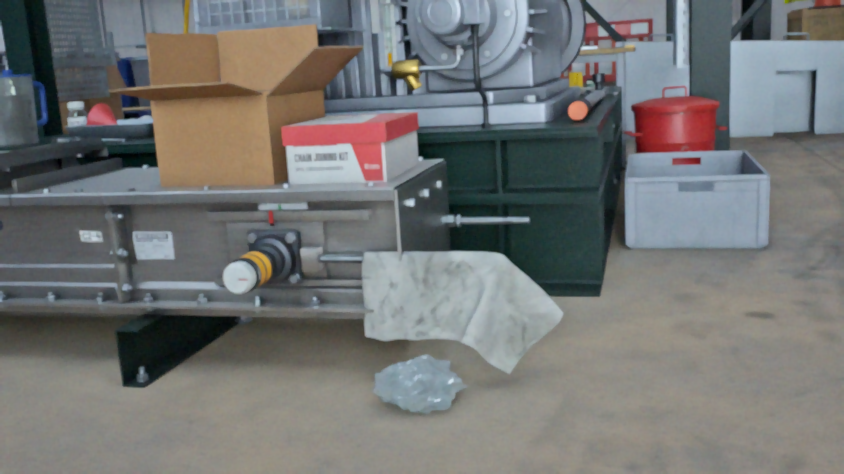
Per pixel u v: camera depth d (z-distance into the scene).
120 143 2.335
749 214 2.421
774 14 12.117
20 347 1.946
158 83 1.655
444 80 2.317
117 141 2.379
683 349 1.673
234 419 1.468
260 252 1.514
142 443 1.394
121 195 1.619
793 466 1.189
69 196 1.650
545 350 1.715
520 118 2.166
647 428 1.336
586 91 3.477
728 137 3.376
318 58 1.594
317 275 1.592
